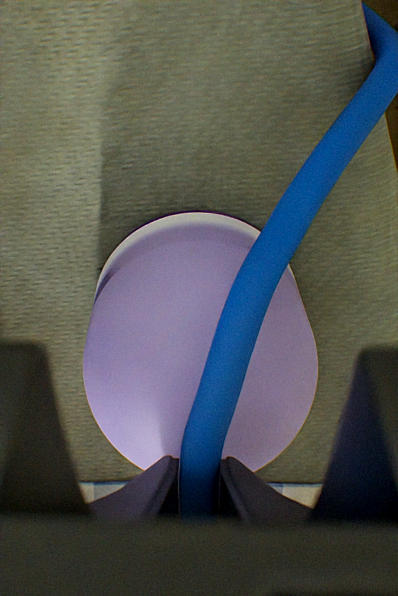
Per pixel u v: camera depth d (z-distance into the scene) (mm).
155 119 179
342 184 186
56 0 169
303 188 149
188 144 182
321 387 207
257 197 187
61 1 169
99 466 218
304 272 194
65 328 201
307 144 182
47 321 200
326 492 53
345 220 189
